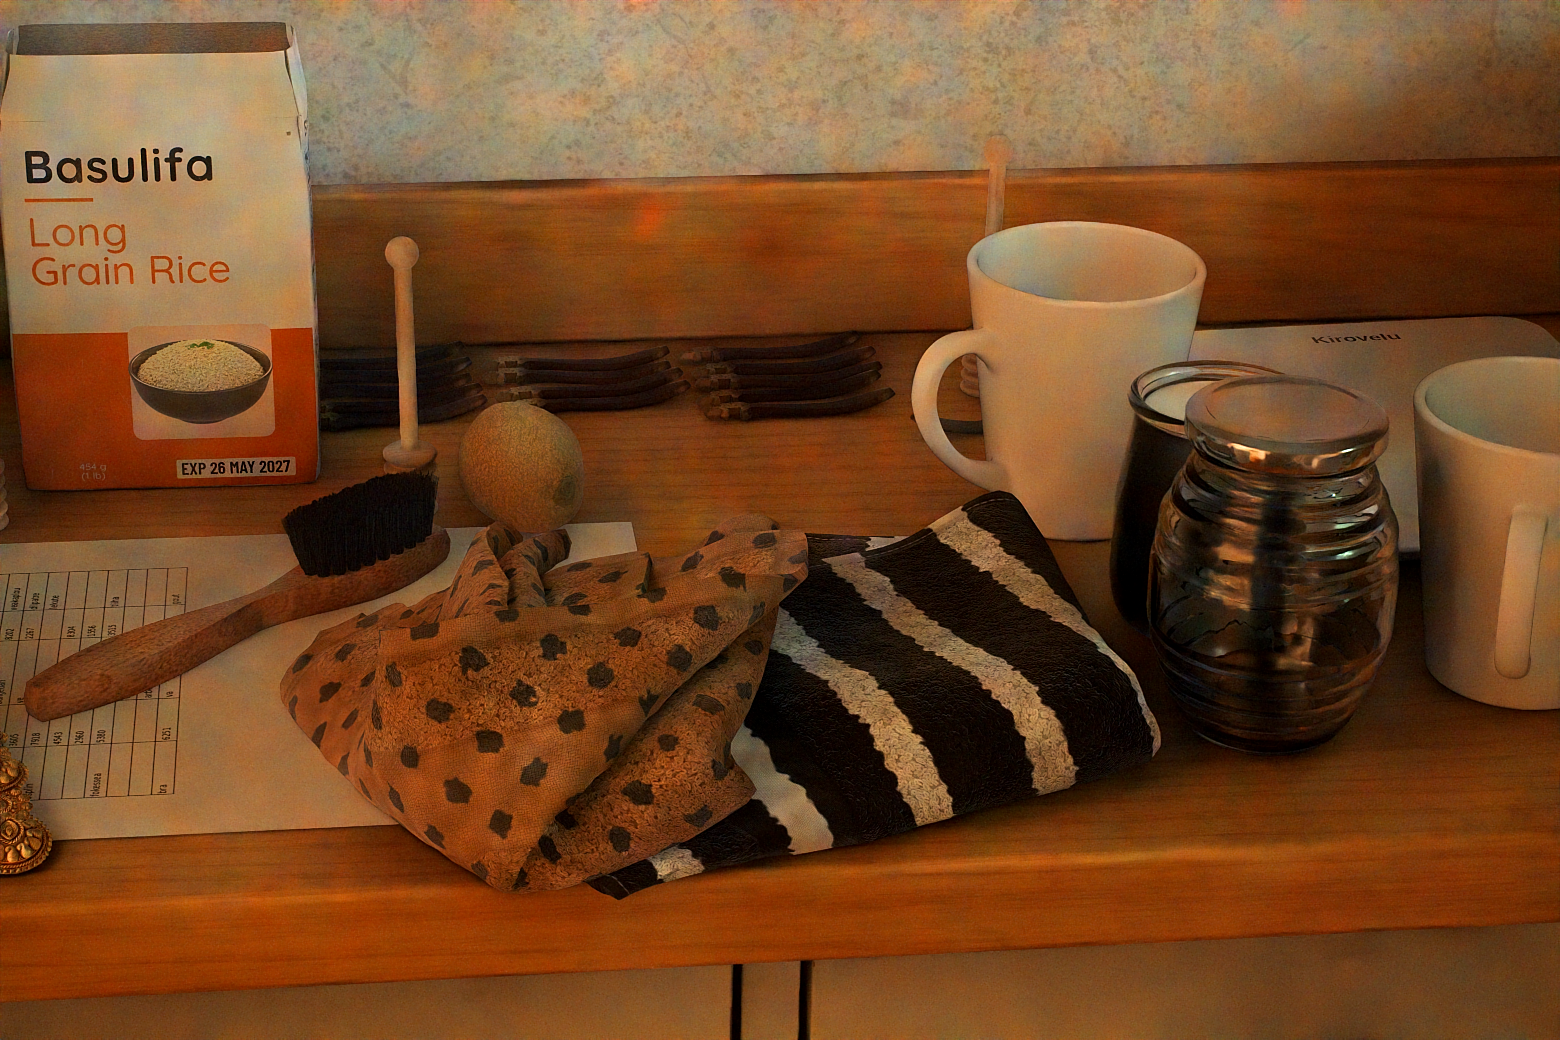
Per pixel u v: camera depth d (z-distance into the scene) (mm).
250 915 1068
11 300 1299
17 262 1293
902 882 1093
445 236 1454
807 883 1089
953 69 1471
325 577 1238
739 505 1335
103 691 1171
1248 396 1141
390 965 1082
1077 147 1493
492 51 1442
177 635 1194
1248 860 1107
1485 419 1221
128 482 1334
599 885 1067
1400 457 1345
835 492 1348
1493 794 1140
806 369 1455
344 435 1388
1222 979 1174
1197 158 1502
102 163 1280
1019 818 1119
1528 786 1146
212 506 1324
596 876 1062
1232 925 1116
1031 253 1332
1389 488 1318
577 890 1080
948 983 1160
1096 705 1117
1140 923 1111
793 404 1417
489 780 1053
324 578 1238
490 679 1055
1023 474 1302
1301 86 1495
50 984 1069
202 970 1074
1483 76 1504
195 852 1089
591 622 1076
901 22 1460
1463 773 1153
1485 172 1503
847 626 1168
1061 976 1165
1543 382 1218
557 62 1447
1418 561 1287
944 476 1364
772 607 1112
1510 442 1225
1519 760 1162
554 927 1084
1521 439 1225
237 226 1296
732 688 1087
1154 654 1227
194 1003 1126
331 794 1122
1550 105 1513
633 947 1091
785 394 1427
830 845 1094
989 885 1098
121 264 1297
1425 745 1170
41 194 1283
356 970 1081
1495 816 1127
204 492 1336
